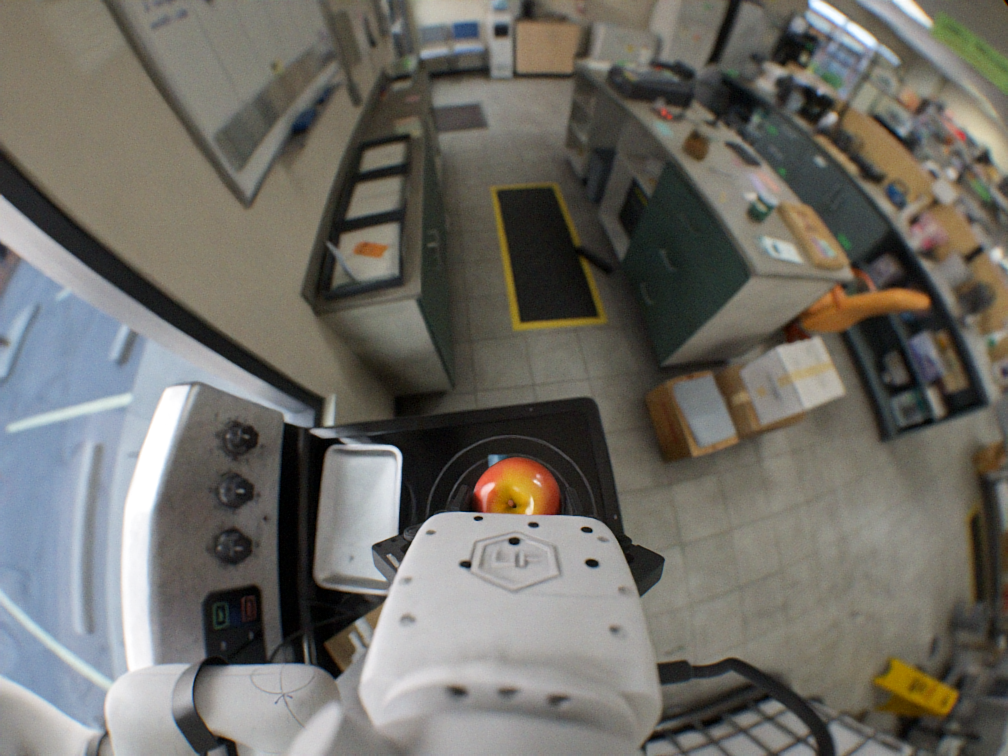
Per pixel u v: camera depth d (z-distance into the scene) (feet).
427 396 5.480
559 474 1.643
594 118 5.671
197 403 1.002
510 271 6.441
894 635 2.858
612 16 8.960
